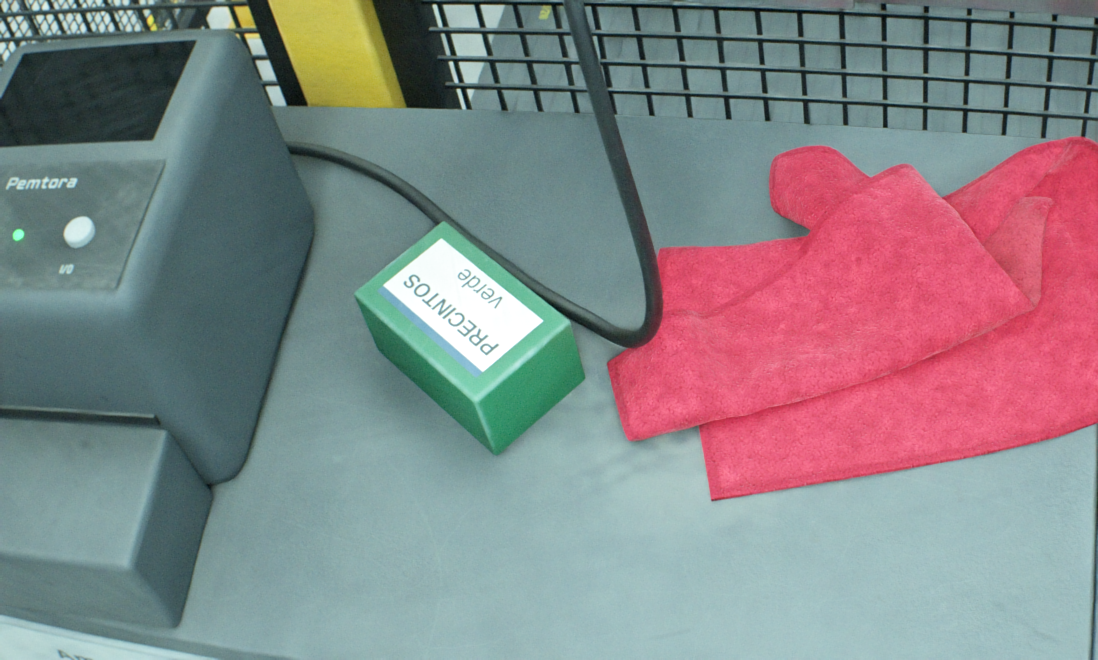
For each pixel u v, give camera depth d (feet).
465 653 1.829
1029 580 1.836
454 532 1.930
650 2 2.378
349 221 2.251
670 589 1.864
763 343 2.040
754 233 2.179
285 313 2.103
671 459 1.972
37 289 1.666
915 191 2.101
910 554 1.869
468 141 2.327
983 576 1.844
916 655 1.790
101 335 1.684
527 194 2.254
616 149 1.700
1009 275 2.053
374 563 1.910
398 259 2.026
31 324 1.682
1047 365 1.996
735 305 2.080
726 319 2.066
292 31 2.411
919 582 1.846
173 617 1.848
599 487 1.955
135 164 1.762
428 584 1.888
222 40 1.892
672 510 1.928
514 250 2.193
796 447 1.959
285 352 2.116
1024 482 1.915
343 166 2.318
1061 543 1.861
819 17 8.366
